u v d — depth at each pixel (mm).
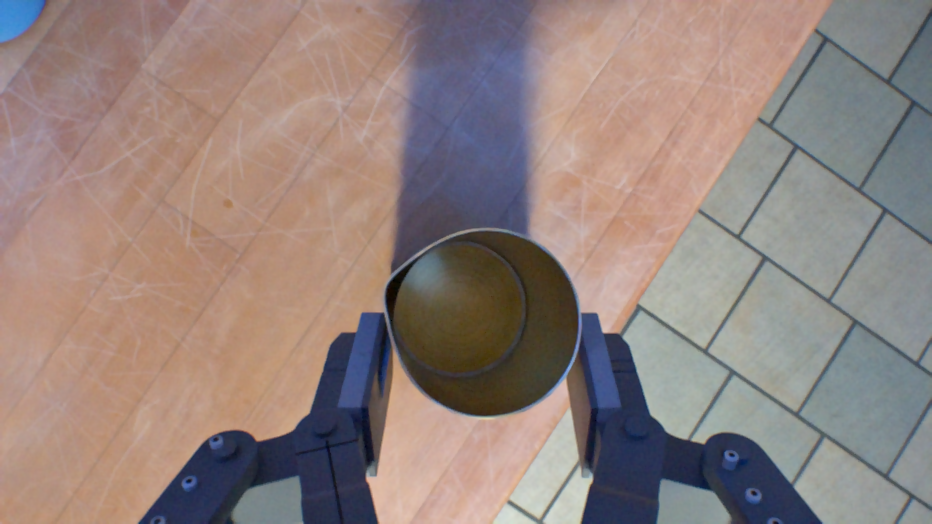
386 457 277
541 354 198
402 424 278
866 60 1207
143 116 277
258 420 275
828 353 1178
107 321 273
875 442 1177
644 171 289
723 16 295
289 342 277
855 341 1182
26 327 270
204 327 275
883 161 1200
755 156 1186
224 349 275
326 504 111
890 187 1199
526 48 289
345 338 165
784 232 1183
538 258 175
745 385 1166
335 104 282
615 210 288
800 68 1199
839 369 1178
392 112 284
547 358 184
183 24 280
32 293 271
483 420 280
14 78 275
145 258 275
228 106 280
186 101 279
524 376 197
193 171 277
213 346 275
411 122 284
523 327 278
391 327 152
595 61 290
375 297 280
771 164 1187
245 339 276
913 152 1205
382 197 282
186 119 278
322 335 278
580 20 291
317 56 283
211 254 276
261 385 275
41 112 275
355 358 153
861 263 1189
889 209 1198
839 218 1190
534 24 289
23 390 269
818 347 1177
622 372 154
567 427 1144
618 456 126
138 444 271
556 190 287
